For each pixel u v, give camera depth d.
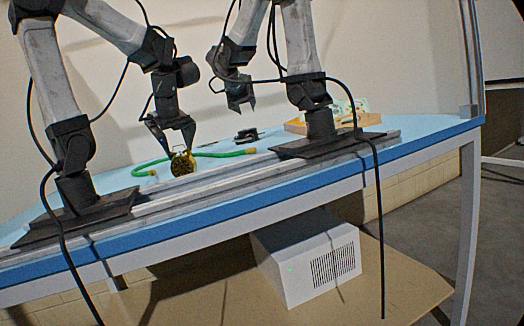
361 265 1.107
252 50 0.673
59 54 0.387
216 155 0.875
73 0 0.393
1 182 0.680
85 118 0.416
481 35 1.642
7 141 0.758
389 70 0.930
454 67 0.685
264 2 0.565
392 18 0.835
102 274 0.388
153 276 1.433
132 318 1.066
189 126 0.623
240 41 0.625
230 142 1.219
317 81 0.548
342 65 1.177
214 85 1.349
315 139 0.549
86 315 1.334
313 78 0.526
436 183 2.104
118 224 0.393
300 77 0.524
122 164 1.262
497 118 2.344
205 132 1.372
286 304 0.961
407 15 0.775
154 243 0.409
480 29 1.634
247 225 0.456
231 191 0.445
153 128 0.613
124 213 0.374
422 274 0.940
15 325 1.202
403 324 0.752
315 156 0.463
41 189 0.348
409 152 0.546
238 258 1.407
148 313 1.086
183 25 1.249
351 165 0.497
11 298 0.343
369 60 1.010
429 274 0.927
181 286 1.252
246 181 0.445
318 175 0.475
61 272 0.366
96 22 0.436
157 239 0.399
